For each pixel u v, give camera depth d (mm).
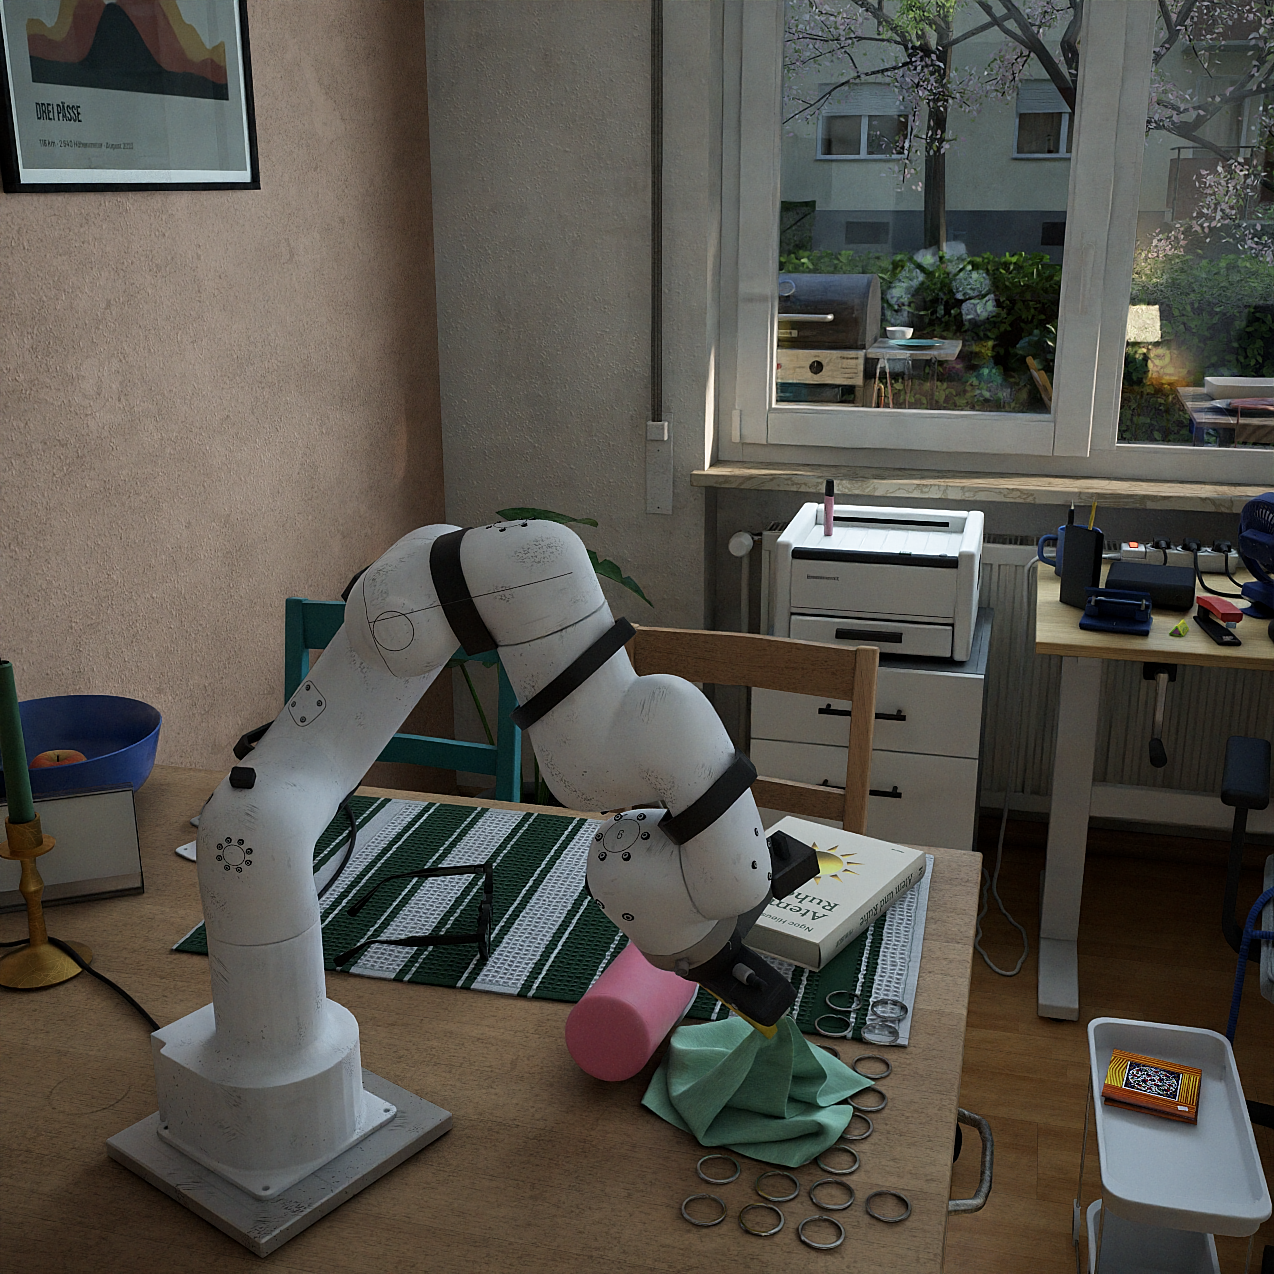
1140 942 2917
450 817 1676
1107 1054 2047
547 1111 1150
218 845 997
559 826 1651
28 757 1759
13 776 1298
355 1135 1090
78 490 2041
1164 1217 1707
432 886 1512
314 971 1056
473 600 936
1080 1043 2577
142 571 2204
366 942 1336
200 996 1314
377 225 2892
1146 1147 1850
